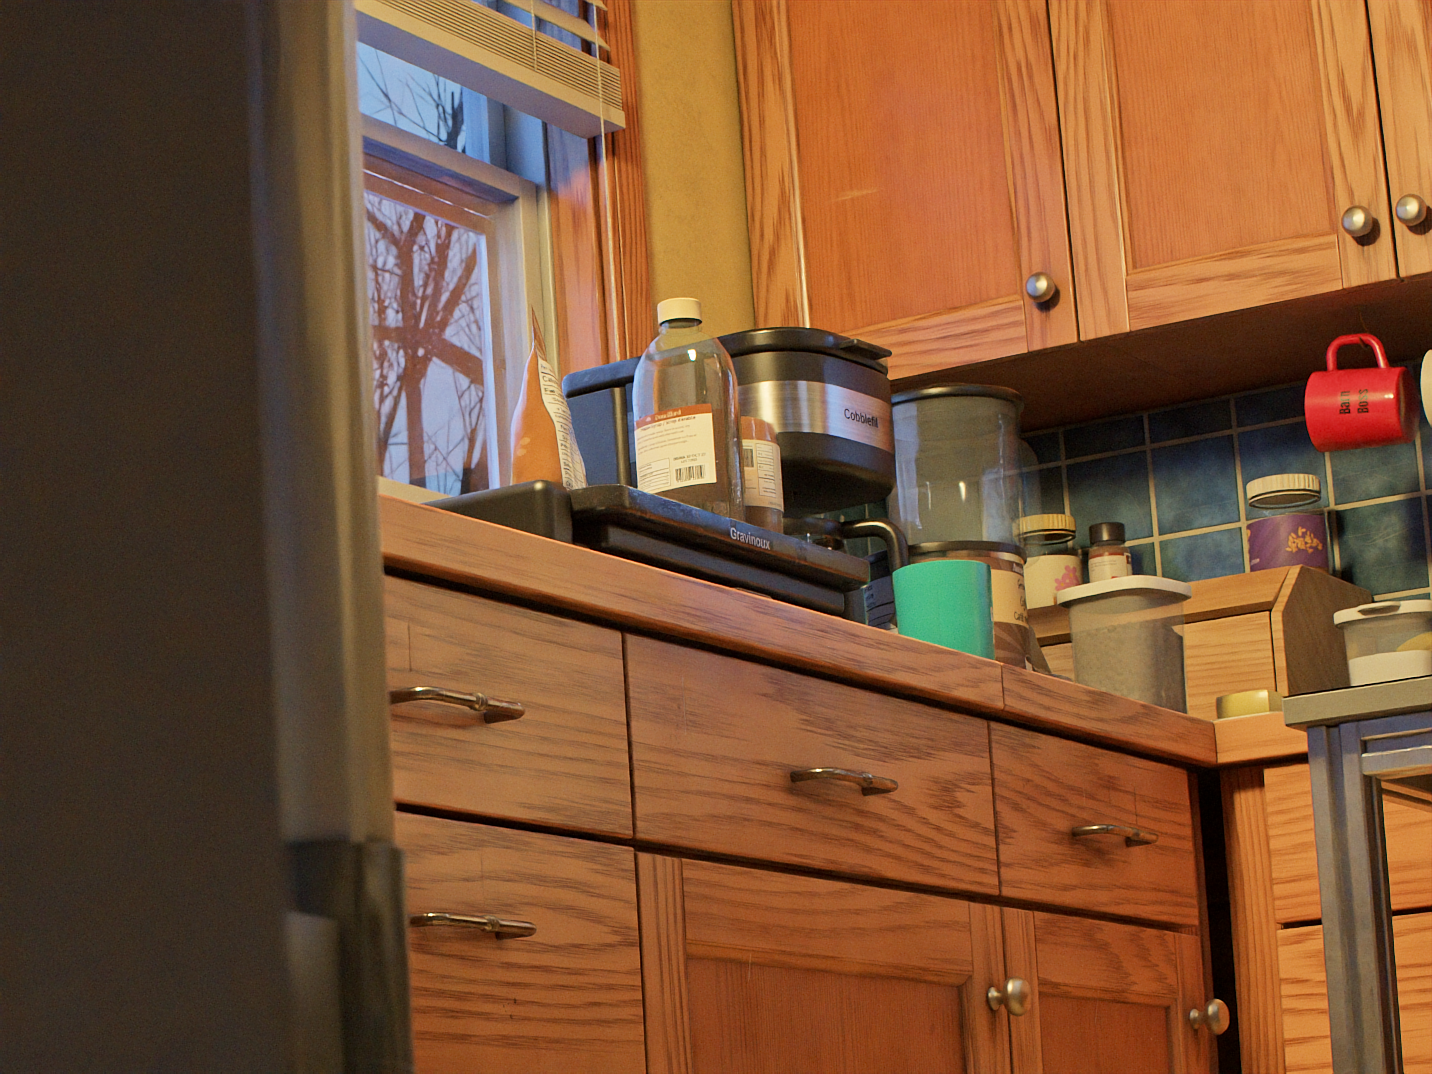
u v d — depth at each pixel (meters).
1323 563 3.761
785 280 3.923
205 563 0.334
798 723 2.667
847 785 2.717
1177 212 3.666
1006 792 2.937
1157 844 3.172
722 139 3.940
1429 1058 3.141
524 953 2.337
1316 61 3.577
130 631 0.324
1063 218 3.732
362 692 0.856
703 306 3.859
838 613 2.856
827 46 3.927
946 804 2.846
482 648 2.340
